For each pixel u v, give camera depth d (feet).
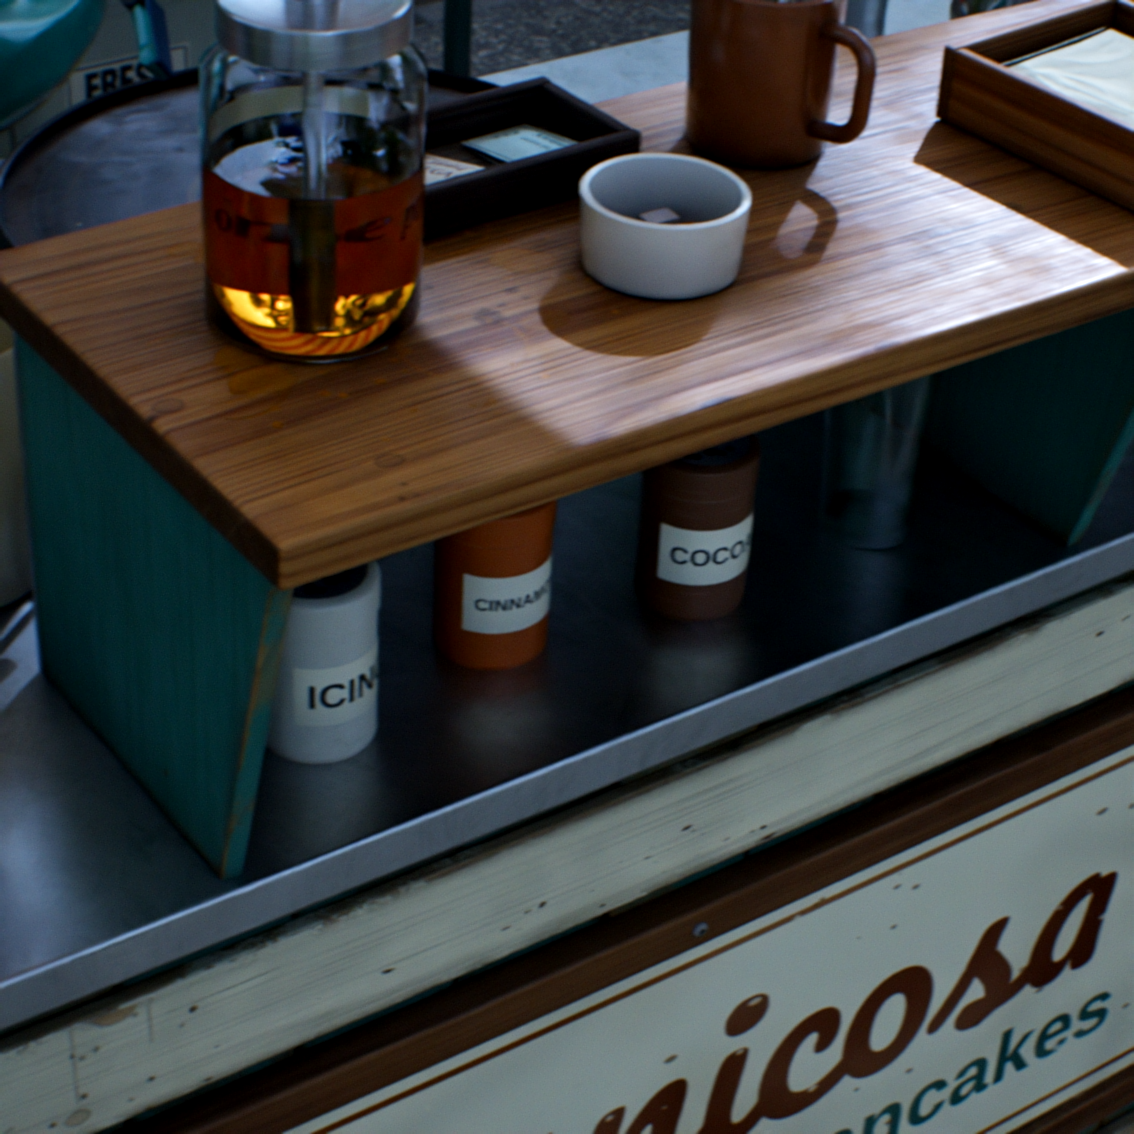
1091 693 5.398
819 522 5.039
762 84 4.371
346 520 3.503
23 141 5.397
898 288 4.157
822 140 4.451
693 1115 5.272
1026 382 4.976
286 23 3.558
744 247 4.235
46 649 4.420
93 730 4.348
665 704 4.532
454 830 4.299
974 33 5.064
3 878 4.040
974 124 4.639
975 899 5.513
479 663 4.565
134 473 3.856
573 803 4.611
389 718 4.445
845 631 4.748
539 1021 4.793
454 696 4.508
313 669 4.215
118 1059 4.171
